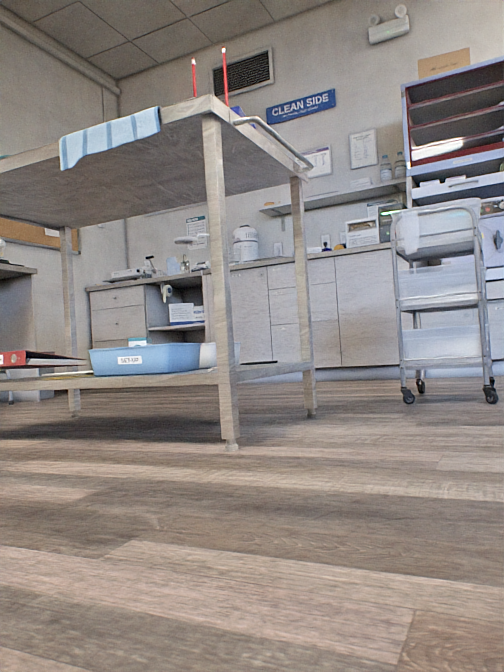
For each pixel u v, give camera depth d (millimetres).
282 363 1774
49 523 816
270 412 2068
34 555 684
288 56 4439
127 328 4472
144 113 1373
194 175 1804
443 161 3366
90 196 1963
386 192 4016
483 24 3774
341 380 3666
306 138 4368
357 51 4178
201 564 619
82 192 1911
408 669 398
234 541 687
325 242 4260
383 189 3932
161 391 3728
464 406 1884
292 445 1337
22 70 4210
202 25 4469
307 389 1855
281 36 4467
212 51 4768
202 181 1872
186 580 578
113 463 1253
